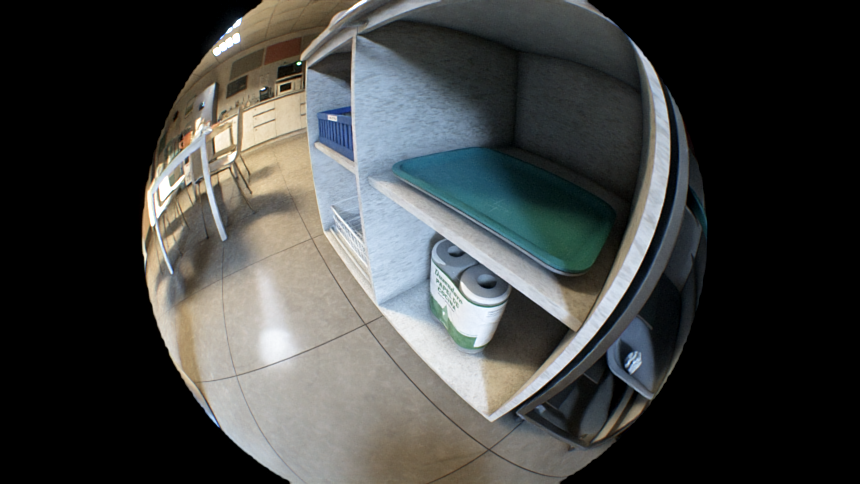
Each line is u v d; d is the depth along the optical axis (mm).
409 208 415
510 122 716
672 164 130
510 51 554
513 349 590
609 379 479
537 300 256
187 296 665
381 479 289
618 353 239
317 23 2600
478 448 401
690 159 148
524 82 624
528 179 494
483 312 480
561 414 439
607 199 475
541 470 238
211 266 908
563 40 268
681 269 300
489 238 332
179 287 682
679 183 82
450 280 533
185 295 663
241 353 565
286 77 2879
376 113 446
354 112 417
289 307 798
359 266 837
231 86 2361
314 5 1544
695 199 62
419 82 462
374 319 797
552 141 649
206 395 249
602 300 162
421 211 389
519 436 412
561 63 471
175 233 1145
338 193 1005
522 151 724
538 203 403
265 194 1625
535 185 470
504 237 297
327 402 513
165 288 582
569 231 333
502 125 699
